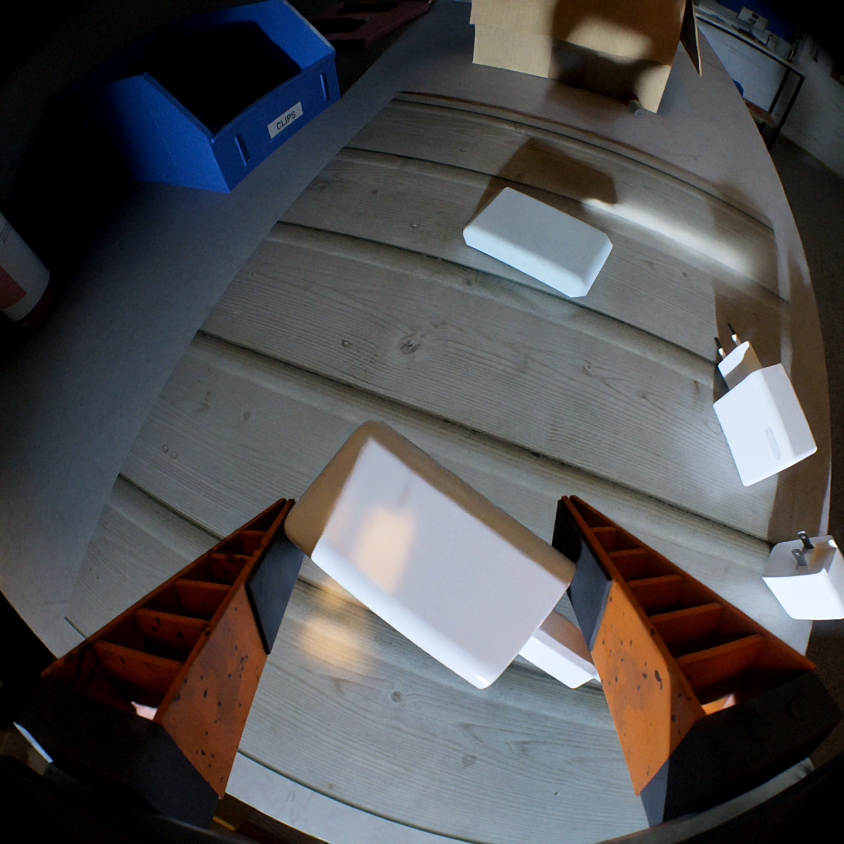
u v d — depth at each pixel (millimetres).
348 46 486
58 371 291
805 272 316
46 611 219
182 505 246
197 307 304
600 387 267
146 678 55
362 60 467
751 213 341
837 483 1187
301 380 274
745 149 403
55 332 308
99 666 54
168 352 290
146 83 234
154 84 237
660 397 264
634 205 333
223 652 65
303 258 312
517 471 250
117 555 234
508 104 403
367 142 370
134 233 347
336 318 291
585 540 93
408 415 264
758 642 52
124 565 232
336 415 265
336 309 293
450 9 585
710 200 343
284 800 181
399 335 284
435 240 314
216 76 419
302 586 229
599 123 393
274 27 329
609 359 275
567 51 387
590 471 248
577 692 202
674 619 63
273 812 177
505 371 273
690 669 52
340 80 440
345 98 417
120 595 224
